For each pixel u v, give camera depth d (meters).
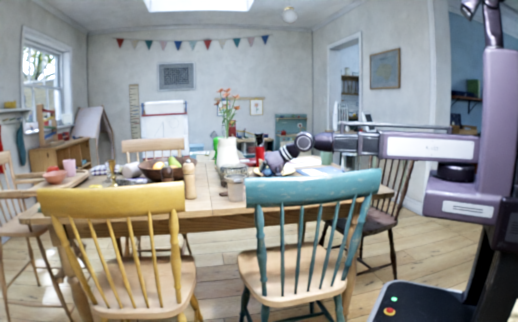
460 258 1.883
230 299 1.610
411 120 2.888
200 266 1.974
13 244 2.037
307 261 1.207
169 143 1.926
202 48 4.889
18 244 2.052
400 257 2.003
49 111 2.874
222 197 1.115
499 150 0.663
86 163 3.740
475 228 2.360
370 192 0.903
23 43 2.370
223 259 2.079
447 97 2.512
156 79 4.827
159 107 3.226
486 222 0.705
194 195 1.094
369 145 0.946
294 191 0.808
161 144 1.926
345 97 5.669
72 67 3.865
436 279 1.669
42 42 2.923
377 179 0.897
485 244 0.994
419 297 1.165
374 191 0.910
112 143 4.792
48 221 0.860
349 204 1.193
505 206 0.655
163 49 4.729
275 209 1.036
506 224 0.658
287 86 5.373
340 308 1.067
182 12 4.023
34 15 2.516
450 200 0.760
